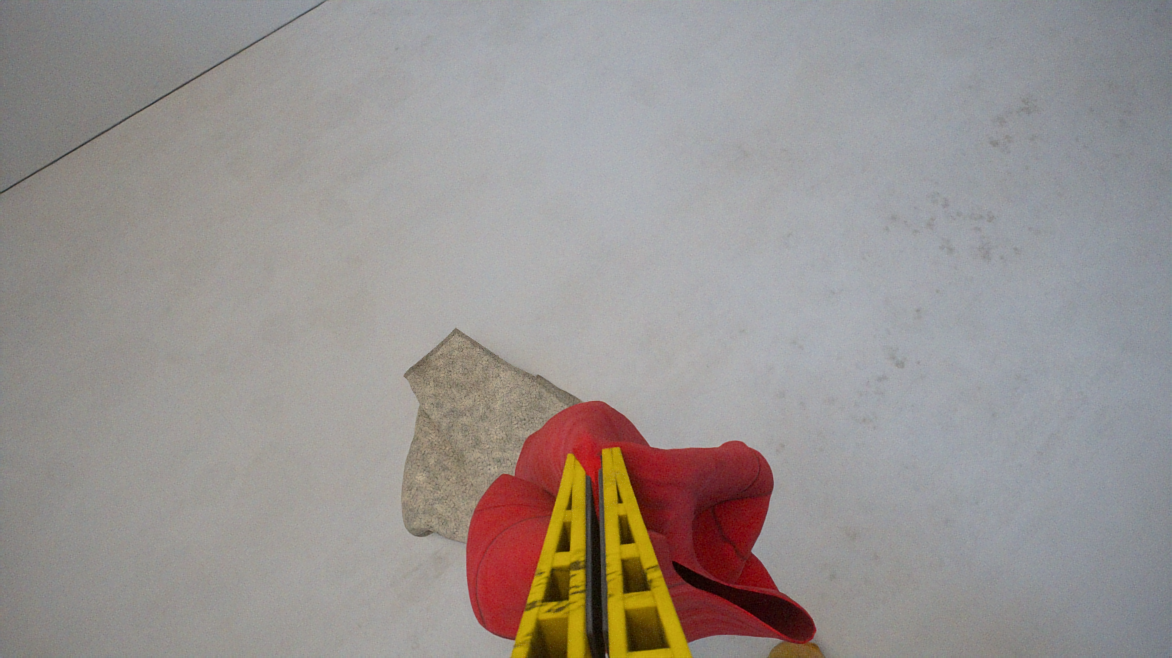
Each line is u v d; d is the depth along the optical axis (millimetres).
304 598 561
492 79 752
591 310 632
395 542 570
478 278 658
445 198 698
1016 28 700
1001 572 512
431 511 551
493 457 552
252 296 679
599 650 107
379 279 670
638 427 585
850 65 706
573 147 705
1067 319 580
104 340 678
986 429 553
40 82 706
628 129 706
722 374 595
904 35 713
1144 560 505
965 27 708
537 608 106
